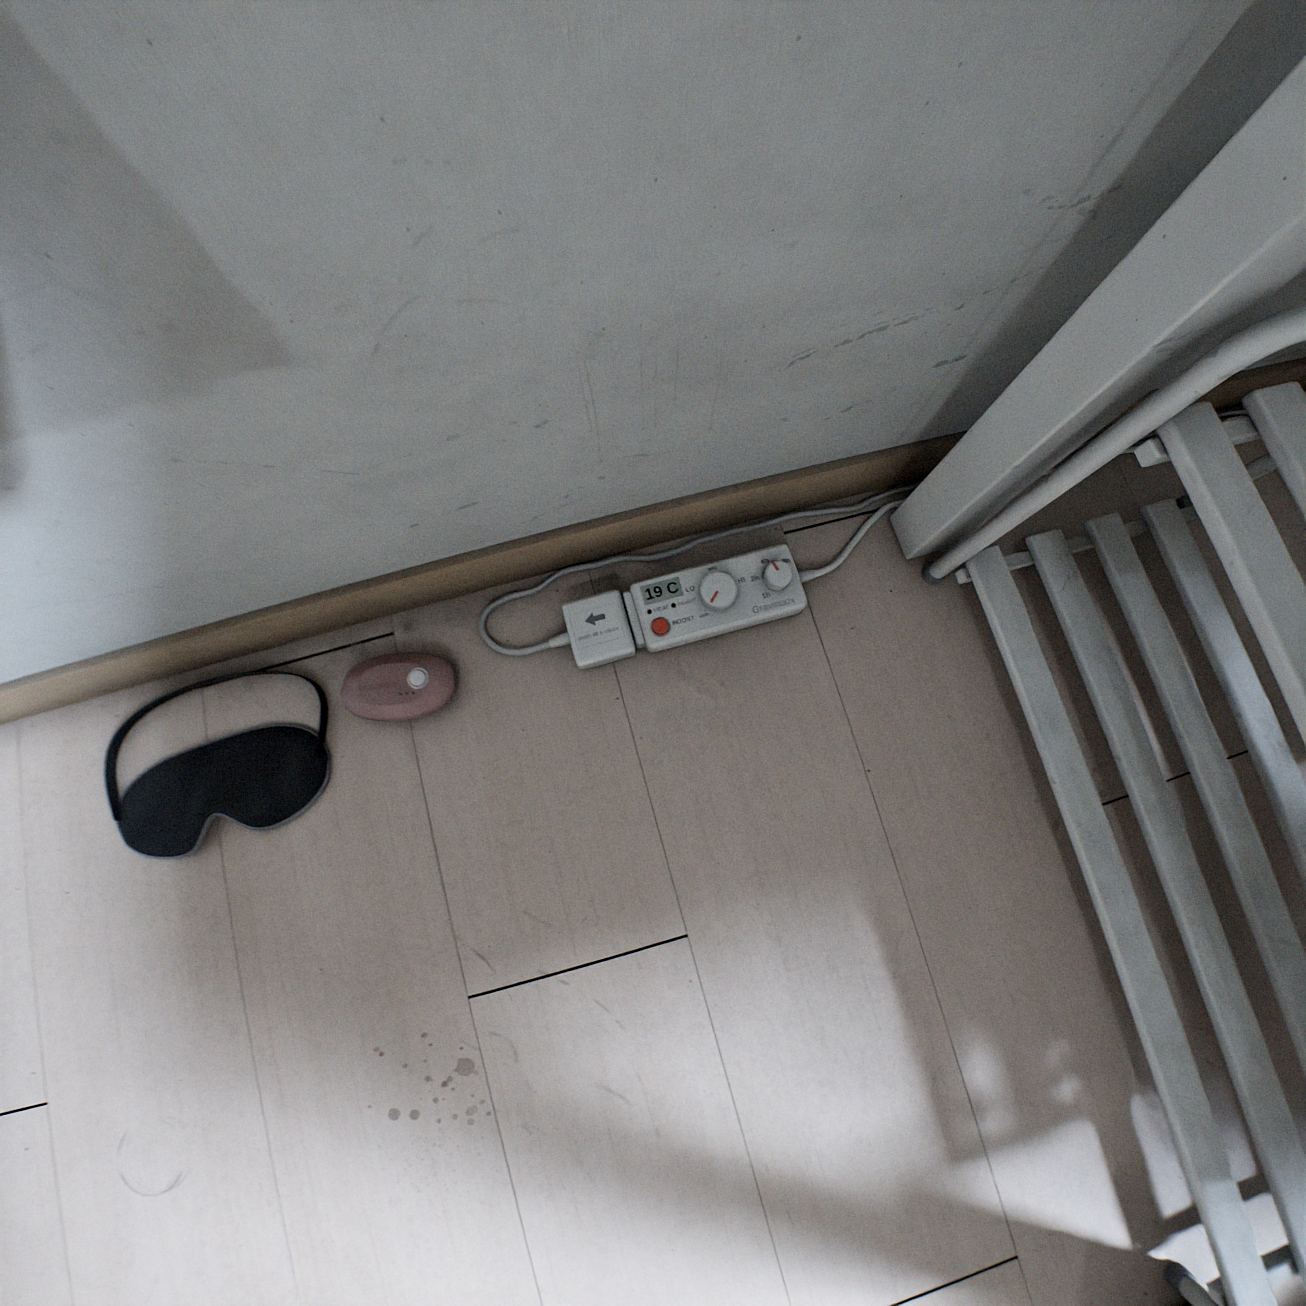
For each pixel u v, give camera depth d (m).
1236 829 0.405
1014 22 0.168
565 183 0.186
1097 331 0.258
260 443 0.261
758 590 0.466
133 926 0.427
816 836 0.453
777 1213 0.395
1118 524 0.456
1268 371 0.488
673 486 0.426
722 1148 0.404
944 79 0.182
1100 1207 0.397
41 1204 0.382
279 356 0.219
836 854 0.450
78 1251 0.376
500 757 0.461
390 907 0.435
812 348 0.310
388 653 0.477
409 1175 0.395
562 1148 0.402
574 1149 0.402
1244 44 0.190
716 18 0.150
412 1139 0.401
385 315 0.216
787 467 0.446
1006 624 0.436
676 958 0.432
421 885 0.439
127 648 0.413
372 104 0.148
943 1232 0.393
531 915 0.436
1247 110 0.218
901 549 0.505
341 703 0.468
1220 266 0.200
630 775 0.460
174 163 0.146
